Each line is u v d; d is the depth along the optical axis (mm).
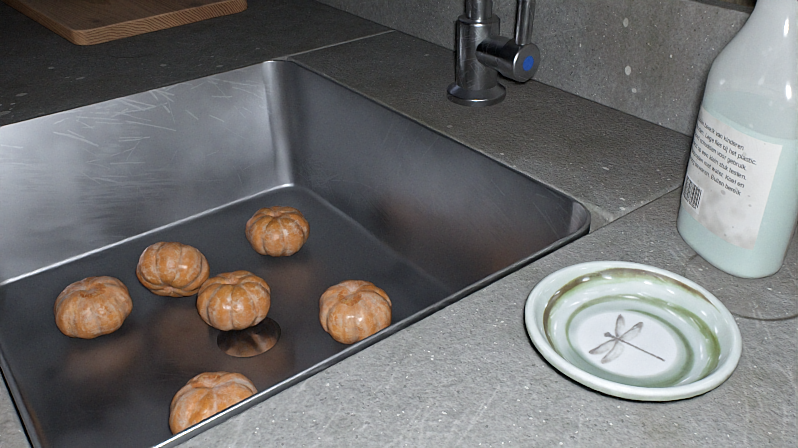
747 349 343
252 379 539
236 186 759
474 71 601
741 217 371
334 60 721
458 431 303
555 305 353
